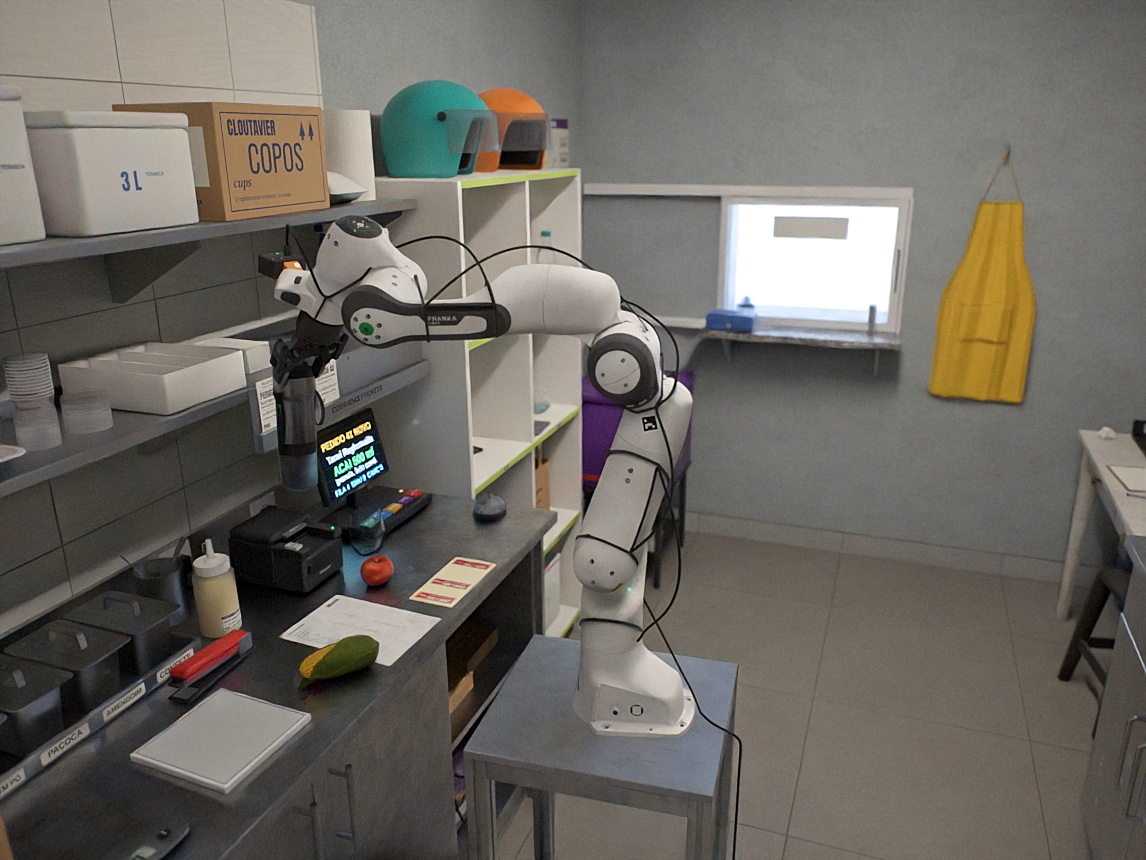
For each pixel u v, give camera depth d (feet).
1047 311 11.316
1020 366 11.518
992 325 11.493
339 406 6.158
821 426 12.775
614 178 12.752
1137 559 6.505
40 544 5.142
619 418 11.579
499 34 9.955
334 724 4.702
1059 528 12.049
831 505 13.072
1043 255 11.144
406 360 7.046
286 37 6.662
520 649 7.666
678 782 4.714
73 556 5.364
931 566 12.780
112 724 4.711
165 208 4.758
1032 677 10.143
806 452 12.966
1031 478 11.984
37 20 4.788
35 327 4.970
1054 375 11.509
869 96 11.296
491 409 9.064
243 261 6.482
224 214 5.128
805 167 11.814
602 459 11.843
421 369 7.172
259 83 6.444
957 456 12.237
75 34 5.011
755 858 7.630
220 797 4.183
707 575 12.570
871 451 12.631
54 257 4.060
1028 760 8.796
